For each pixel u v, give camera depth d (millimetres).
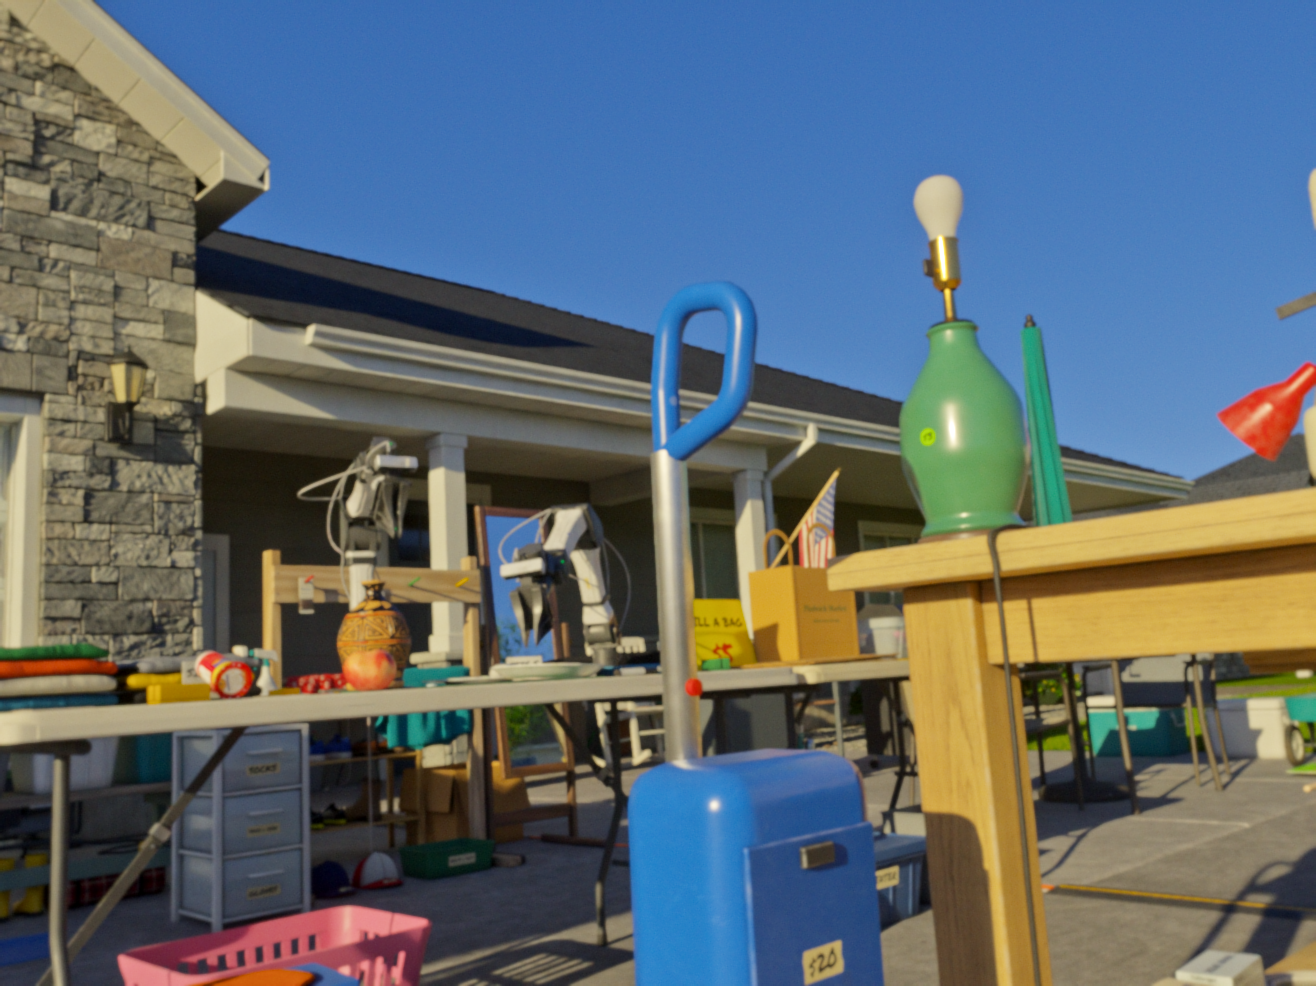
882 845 3333
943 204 1357
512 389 8109
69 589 6619
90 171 7074
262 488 9395
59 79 7039
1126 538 1060
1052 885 3686
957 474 1272
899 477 13084
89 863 4293
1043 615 1210
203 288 7477
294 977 2038
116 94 7181
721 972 874
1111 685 18333
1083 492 15239
